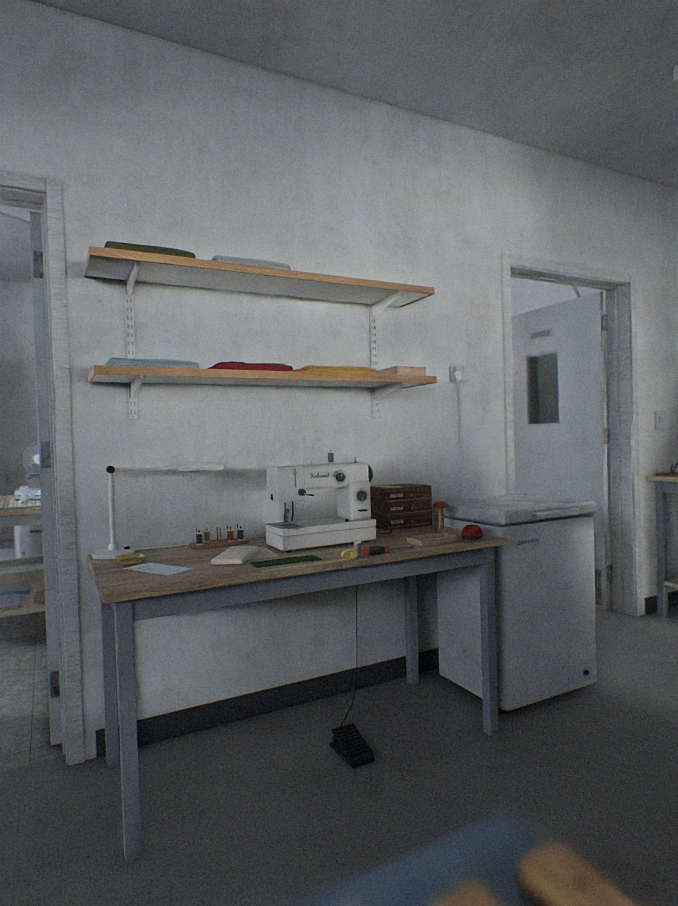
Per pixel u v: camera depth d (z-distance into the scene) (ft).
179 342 7.247
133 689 5.087
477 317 9.502
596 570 11.961
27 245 14.207
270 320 7.813
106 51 6.838
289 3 6.624
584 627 8.014
